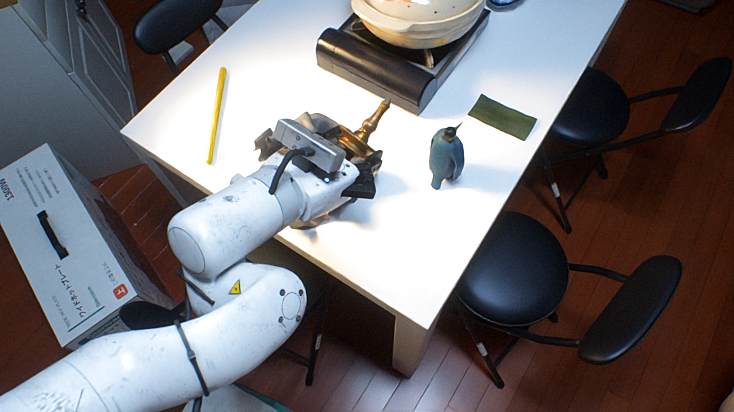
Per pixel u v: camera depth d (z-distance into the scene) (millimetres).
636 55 2063
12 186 1351
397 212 971
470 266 1182
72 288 1213
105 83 1666
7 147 1539
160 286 1540
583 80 1432
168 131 1070
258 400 894
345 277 914
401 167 1017
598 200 1754
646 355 1507
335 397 1471
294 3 1244
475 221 959
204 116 1087
